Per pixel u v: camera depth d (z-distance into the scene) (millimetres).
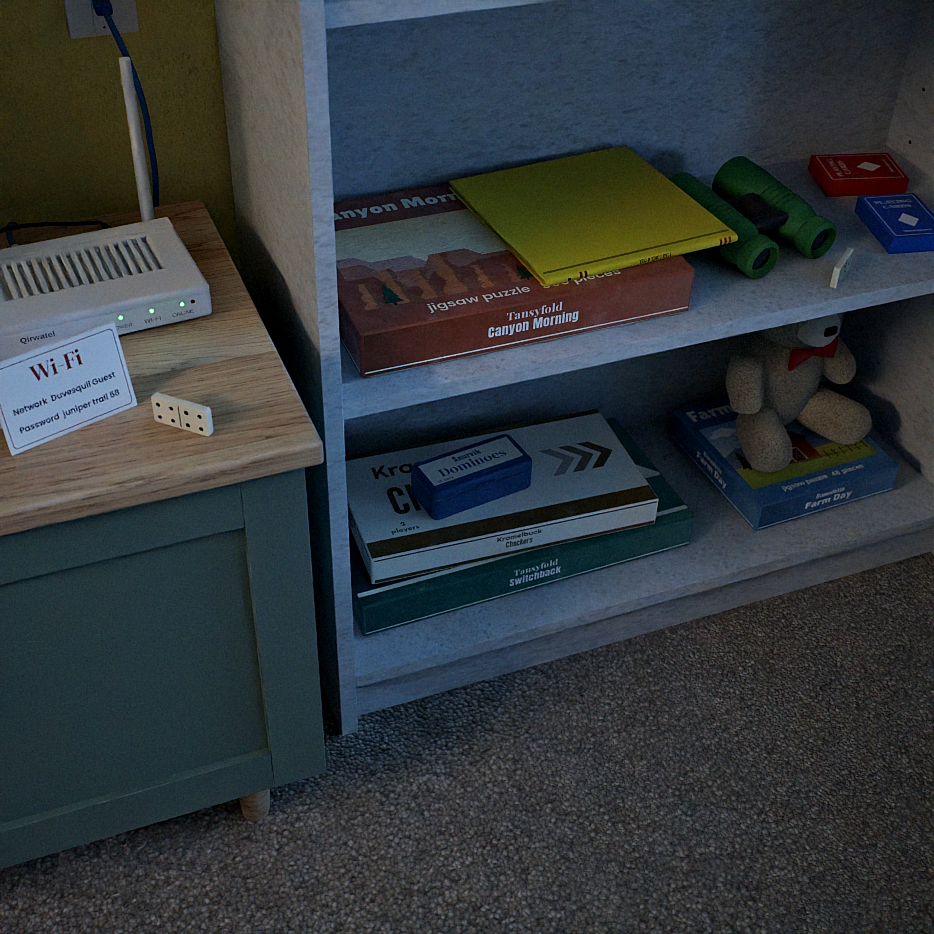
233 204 1317
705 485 1600
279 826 1311
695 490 1592
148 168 1260
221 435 959
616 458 1494
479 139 1343
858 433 1560
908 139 1515
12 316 1013
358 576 1394
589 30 1314
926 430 1601
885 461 1574
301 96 948
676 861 1290
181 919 1229
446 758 1381
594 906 1250
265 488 977
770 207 1328
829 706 1448
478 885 1264
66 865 1271
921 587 1597
